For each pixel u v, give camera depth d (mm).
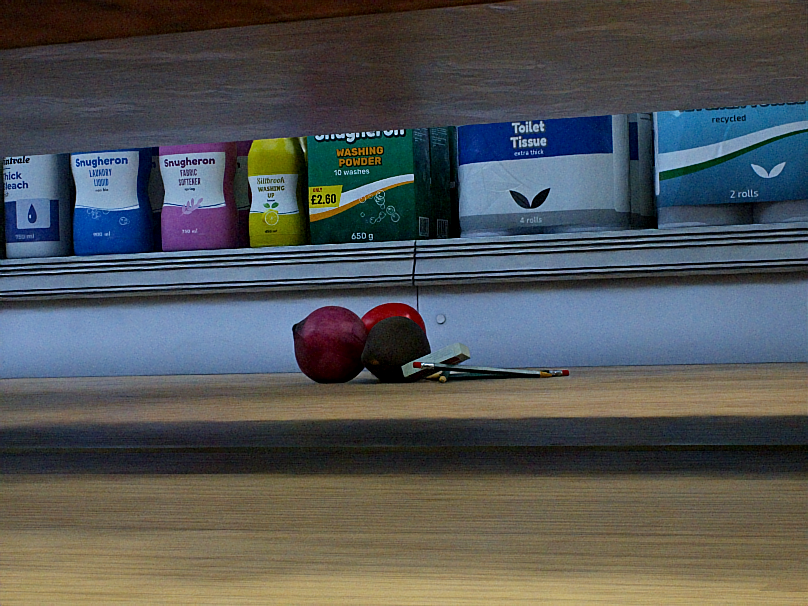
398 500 617
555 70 826
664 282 2227
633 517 543
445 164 2487
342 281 2362
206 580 434
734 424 986
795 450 786
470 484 669
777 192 2213
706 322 2209
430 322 2334
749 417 1048
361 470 749
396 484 679
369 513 577
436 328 2331
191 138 1071
